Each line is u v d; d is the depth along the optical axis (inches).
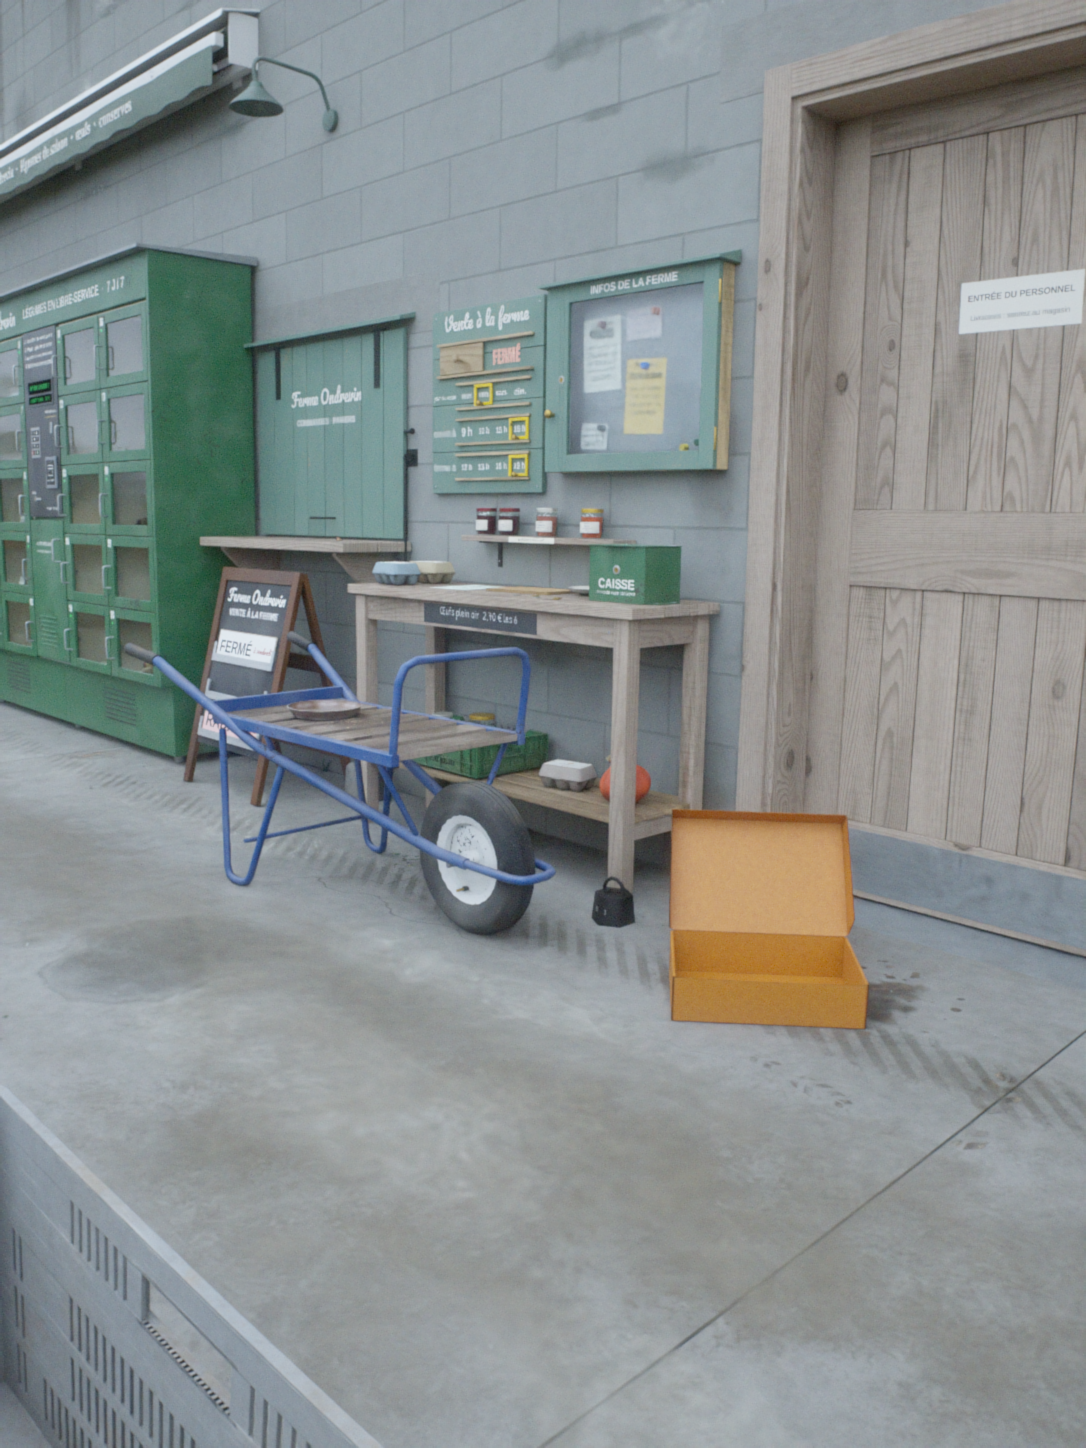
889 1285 61.51
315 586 181.87
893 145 112.69
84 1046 88.00
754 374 119.18
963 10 99.71
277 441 183.31
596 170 131.93
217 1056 87.00
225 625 173.92
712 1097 82.13
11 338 214.03
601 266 133.06
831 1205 68.98
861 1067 86.86
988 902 114.74
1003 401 108.39
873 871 123.76
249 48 176.52
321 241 171.04
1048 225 103.39
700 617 125.35
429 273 154.44
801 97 112.07
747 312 119.72
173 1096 80.77
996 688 112.16
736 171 118.61
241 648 169.30
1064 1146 75.60
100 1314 27.94
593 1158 73.99
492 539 145.36
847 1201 69.40
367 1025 92.97
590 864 137.46
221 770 127.63
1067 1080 84.81
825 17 109.25
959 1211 68.33
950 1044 90.80
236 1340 23.13
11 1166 31.87
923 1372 54.92
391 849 142.28
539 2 135.12
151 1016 93.66
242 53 175.84
